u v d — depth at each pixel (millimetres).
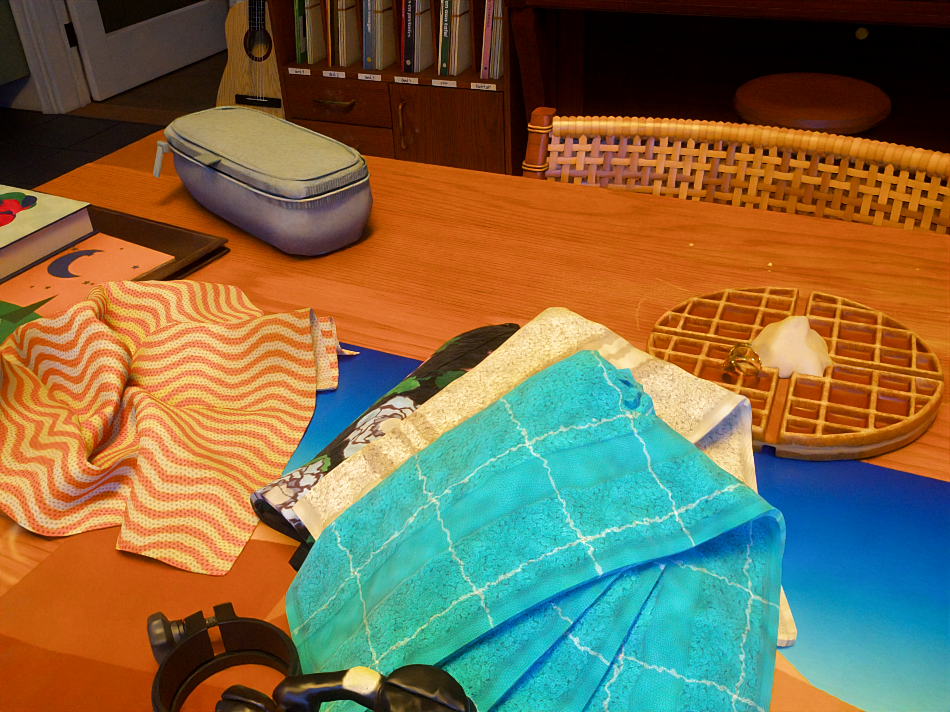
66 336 559
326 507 434
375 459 444
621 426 404
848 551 450
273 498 453
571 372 416
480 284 699
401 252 750
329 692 289
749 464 482
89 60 3621
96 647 419
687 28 2163
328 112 2656
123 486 505
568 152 910
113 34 3707
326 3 2518
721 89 2205
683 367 571
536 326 500
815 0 1777
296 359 582
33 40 3460
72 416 523
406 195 850
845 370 557
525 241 758
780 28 2084
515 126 2490
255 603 438
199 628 392
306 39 2645
